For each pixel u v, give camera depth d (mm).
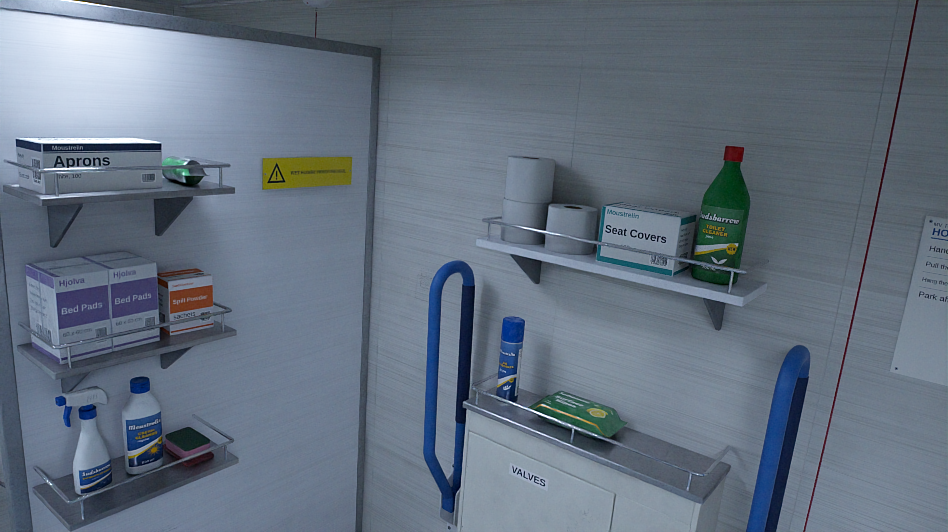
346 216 1927
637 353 1538
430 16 1771
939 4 1095
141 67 1381
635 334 1534
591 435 1443
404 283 1972
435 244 1875
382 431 2128
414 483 2070
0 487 2298
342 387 2056
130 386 1414
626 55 1452
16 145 1192
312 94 1744
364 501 2237
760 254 1338
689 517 1330
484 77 1692
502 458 1609
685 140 1399
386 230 1987
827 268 1264
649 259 1347
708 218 1278
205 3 2344
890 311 1207
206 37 1481
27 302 1296
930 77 1118
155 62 1402
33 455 1361
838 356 1273
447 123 1787
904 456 1224
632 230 1359
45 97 1248
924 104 1130
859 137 1199
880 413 1240
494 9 1644
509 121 1664
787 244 1303
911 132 1148
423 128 1842
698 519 1323
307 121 1749
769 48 1271
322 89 1767
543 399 1642
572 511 1504
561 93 1564
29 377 1326
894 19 1138
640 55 1432
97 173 1208
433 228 1871
